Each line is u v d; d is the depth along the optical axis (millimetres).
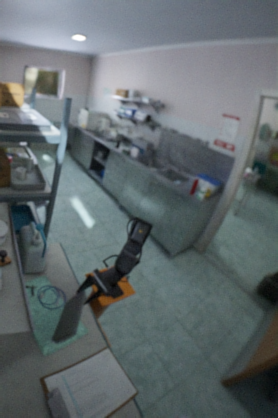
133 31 2196
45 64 4717
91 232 2111
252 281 729
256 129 1120
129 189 2417
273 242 1020
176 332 637
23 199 954
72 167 4117
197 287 985
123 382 217
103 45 3372
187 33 1702
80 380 254
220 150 1535
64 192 3084
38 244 773
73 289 708
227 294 754
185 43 2046
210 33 1451
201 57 1840
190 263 1320
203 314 687
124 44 2983
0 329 305
